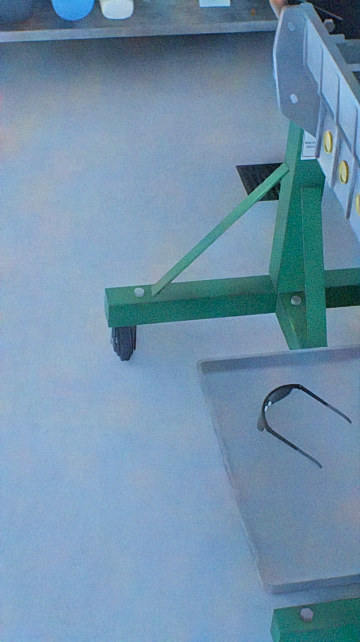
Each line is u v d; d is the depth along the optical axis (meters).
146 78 3.702
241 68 3.783
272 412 2.412
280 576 2.111
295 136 2.463
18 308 2.866
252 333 2.850
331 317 2.911
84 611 2.240
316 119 2.171
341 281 2.742
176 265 2.649
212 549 2.366
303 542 2.171
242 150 3.435
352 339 2.856
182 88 3.670
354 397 2.458
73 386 2.681
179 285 2.696
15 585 2.274
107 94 3.618
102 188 3.254
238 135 3.492
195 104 3.606
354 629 2.064
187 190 3.271
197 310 2.689
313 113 2.162
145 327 2.843
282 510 2.224
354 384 2.487
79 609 2.243
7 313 2.850
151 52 3.824
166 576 2.311
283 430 2.376
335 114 1.935
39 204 3.182
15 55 3.758
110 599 2.263
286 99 2.133
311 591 2.305
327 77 1.963
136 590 2.282
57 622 2.218
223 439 2.348
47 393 2.660
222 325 2.865
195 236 3.119
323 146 2.171
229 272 3.017
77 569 2.310
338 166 2.100
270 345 2.823
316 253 2.524
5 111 3.512
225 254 3.070
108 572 2.309
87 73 3.703
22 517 2.396
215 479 2.502
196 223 3.161
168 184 3.286
